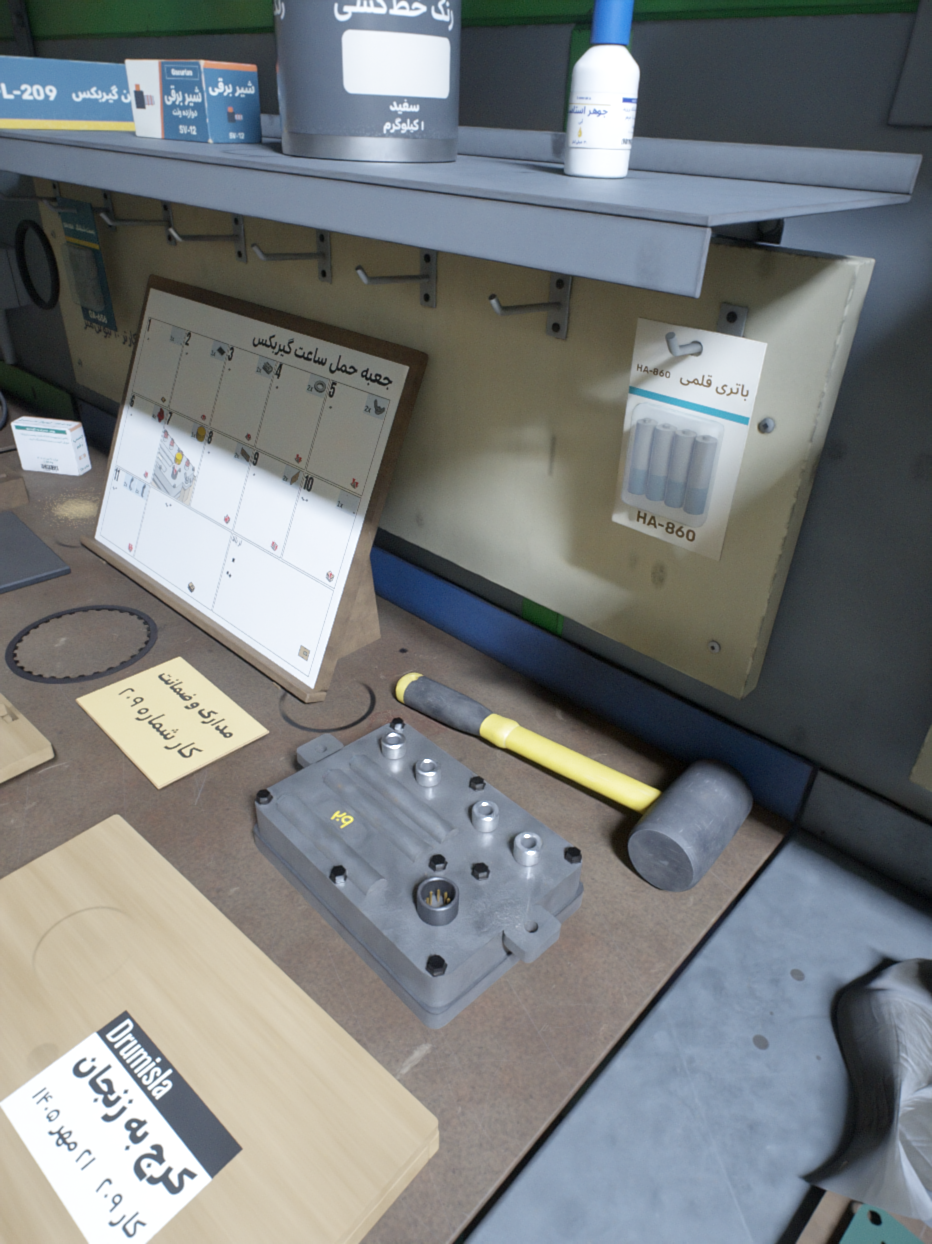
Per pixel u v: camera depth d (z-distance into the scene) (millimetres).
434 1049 480
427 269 666
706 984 523
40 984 476
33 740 647
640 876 596
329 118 465
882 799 588
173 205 881
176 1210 382
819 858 617
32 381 1387
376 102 460
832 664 590
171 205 884
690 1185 424
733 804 595
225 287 871
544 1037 489
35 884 536
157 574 904
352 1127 416
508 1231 404
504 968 521
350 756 628
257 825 602
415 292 687
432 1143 423
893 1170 404
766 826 643
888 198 401
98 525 981
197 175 481
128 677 775
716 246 503
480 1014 500
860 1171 413
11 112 666
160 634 839
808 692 612
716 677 621
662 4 502
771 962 539
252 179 449
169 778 638
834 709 602
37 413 1397
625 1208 414
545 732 730
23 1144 404
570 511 659
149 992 474
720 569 584
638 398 532
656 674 706
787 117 482
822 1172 427
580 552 668
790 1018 506
